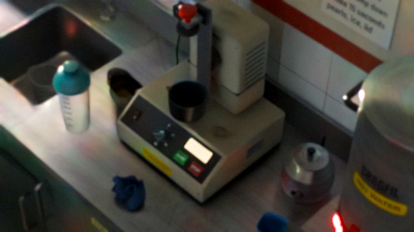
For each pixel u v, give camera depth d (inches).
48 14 104.50
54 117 92.26
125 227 82.84
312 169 82.40
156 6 98.81
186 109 82.60
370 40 77.73
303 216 84.01
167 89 88.57
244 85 83.58
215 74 84.68
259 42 81.41
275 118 86.19
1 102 93.63
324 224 77.09
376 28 76.17
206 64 82.30
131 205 83.82
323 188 83.52
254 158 87.21
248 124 85.51
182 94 85.94
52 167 87.66
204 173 83.07
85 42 105.09
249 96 85.62
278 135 88.38
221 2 83.11
